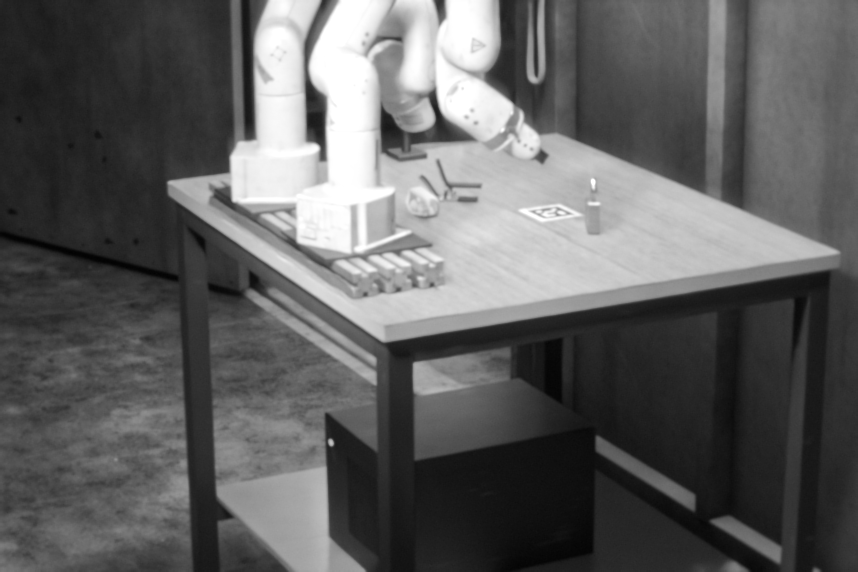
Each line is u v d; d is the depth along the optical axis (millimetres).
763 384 3897
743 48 3787
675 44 3995
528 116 4440
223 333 5649
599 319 3209
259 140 3518
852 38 3511
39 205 6384
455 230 3508
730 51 3775
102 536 4385
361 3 3302
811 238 3700
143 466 4755
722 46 3770
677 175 4057
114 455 4819
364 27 3313
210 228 3686
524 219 3569
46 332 5668
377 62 3475
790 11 3655
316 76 3277
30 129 6328
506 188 3765
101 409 5104
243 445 4875
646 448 4303
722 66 3780
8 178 6449
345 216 3207
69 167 6254
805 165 3684
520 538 3647
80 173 6229
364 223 3220
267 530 3834
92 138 6158
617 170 3884
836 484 3734
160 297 5956
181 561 4267
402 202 3680
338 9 3308
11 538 4373
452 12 3245
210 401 3934
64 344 5571
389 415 3093
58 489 4627
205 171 5890
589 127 4323
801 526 3499
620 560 3696
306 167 3507
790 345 3803
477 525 3601
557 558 3694
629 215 3589
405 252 3243
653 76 4081
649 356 4243
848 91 3543
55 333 5659
